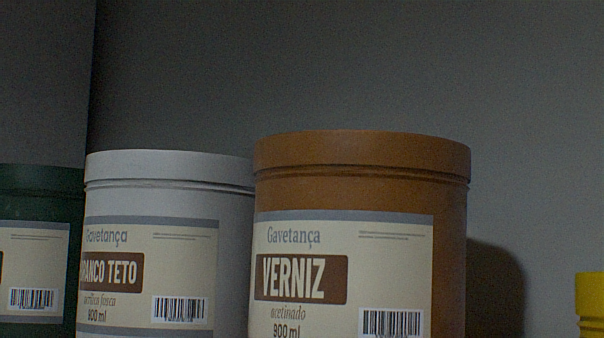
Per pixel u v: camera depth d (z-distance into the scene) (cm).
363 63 60.5
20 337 54.6
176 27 73.4
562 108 50.9
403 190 38.8
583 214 49.3
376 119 59.2
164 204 47.0
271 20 66.5
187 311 46.6
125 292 46.7
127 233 47.1
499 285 52.0
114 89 77.7
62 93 75.3
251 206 49.9
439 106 56.2
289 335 38.8
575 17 51.0
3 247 55.3
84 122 76.9
